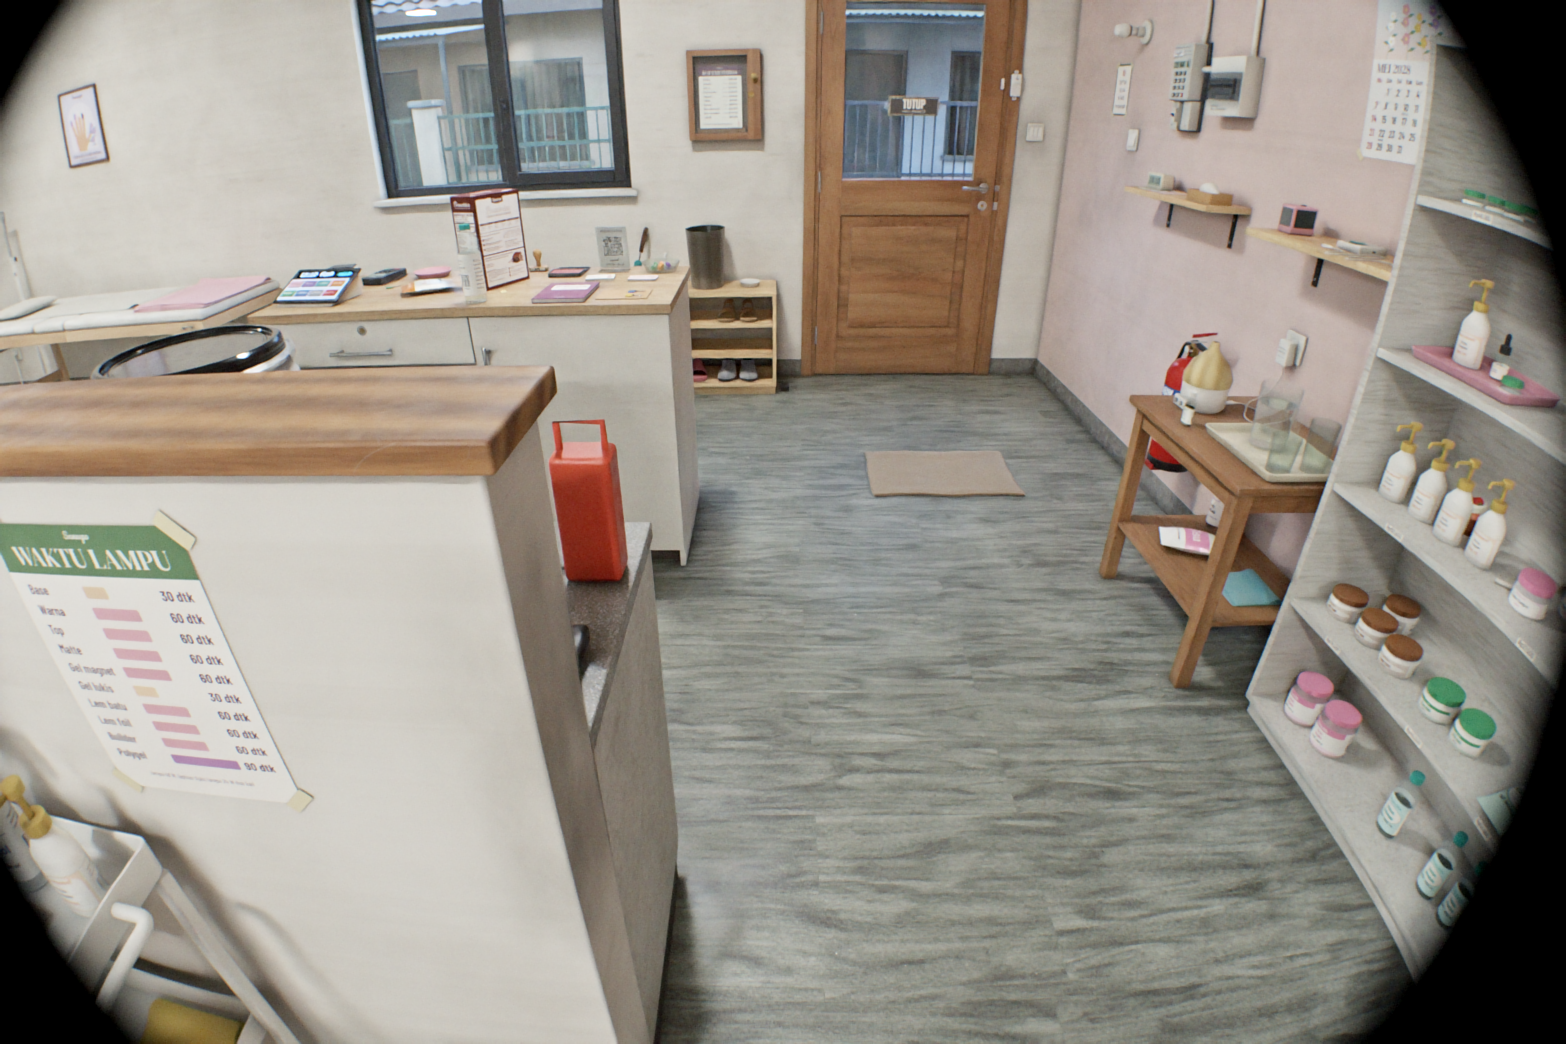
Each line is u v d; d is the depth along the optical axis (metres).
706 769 1.690
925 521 2.689
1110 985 1.201
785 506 2.809
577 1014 0.779
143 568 0.508
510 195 2.209
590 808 0.728
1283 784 1.566
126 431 0.467
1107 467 3.063
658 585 2.354
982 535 2.594
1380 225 1.587
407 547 0.491
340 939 0.734
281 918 0.723
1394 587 1.561
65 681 0.574
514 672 0.539
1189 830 1.482
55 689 0.580
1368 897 1.278
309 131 3.635
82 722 0.598
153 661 0.552
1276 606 1.821
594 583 0.991
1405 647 1.335
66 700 0.586
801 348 4.103
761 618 2.192
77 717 0.595
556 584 0.621
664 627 2.162
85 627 0.540
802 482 2.985
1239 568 1.984
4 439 0.464
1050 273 3.856
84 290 4.040
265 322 2.067
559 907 0.677
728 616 2.204
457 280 2.377
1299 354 1.917
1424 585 1.467
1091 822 1.522
